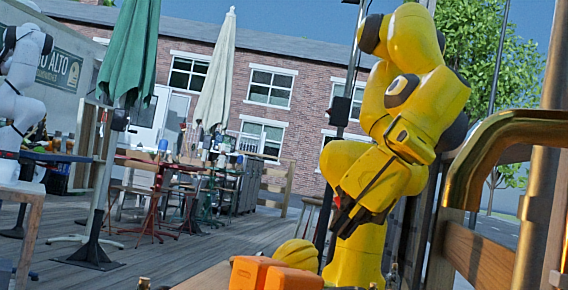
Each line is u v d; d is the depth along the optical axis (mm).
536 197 775
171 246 6261
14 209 6826
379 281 1567
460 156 413
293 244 1807
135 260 5197
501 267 1331
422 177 1568
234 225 9270
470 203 405
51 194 8927
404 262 2313
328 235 10399
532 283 768
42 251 4877
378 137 1658
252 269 1284
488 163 408
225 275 1747
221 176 9907
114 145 4824
